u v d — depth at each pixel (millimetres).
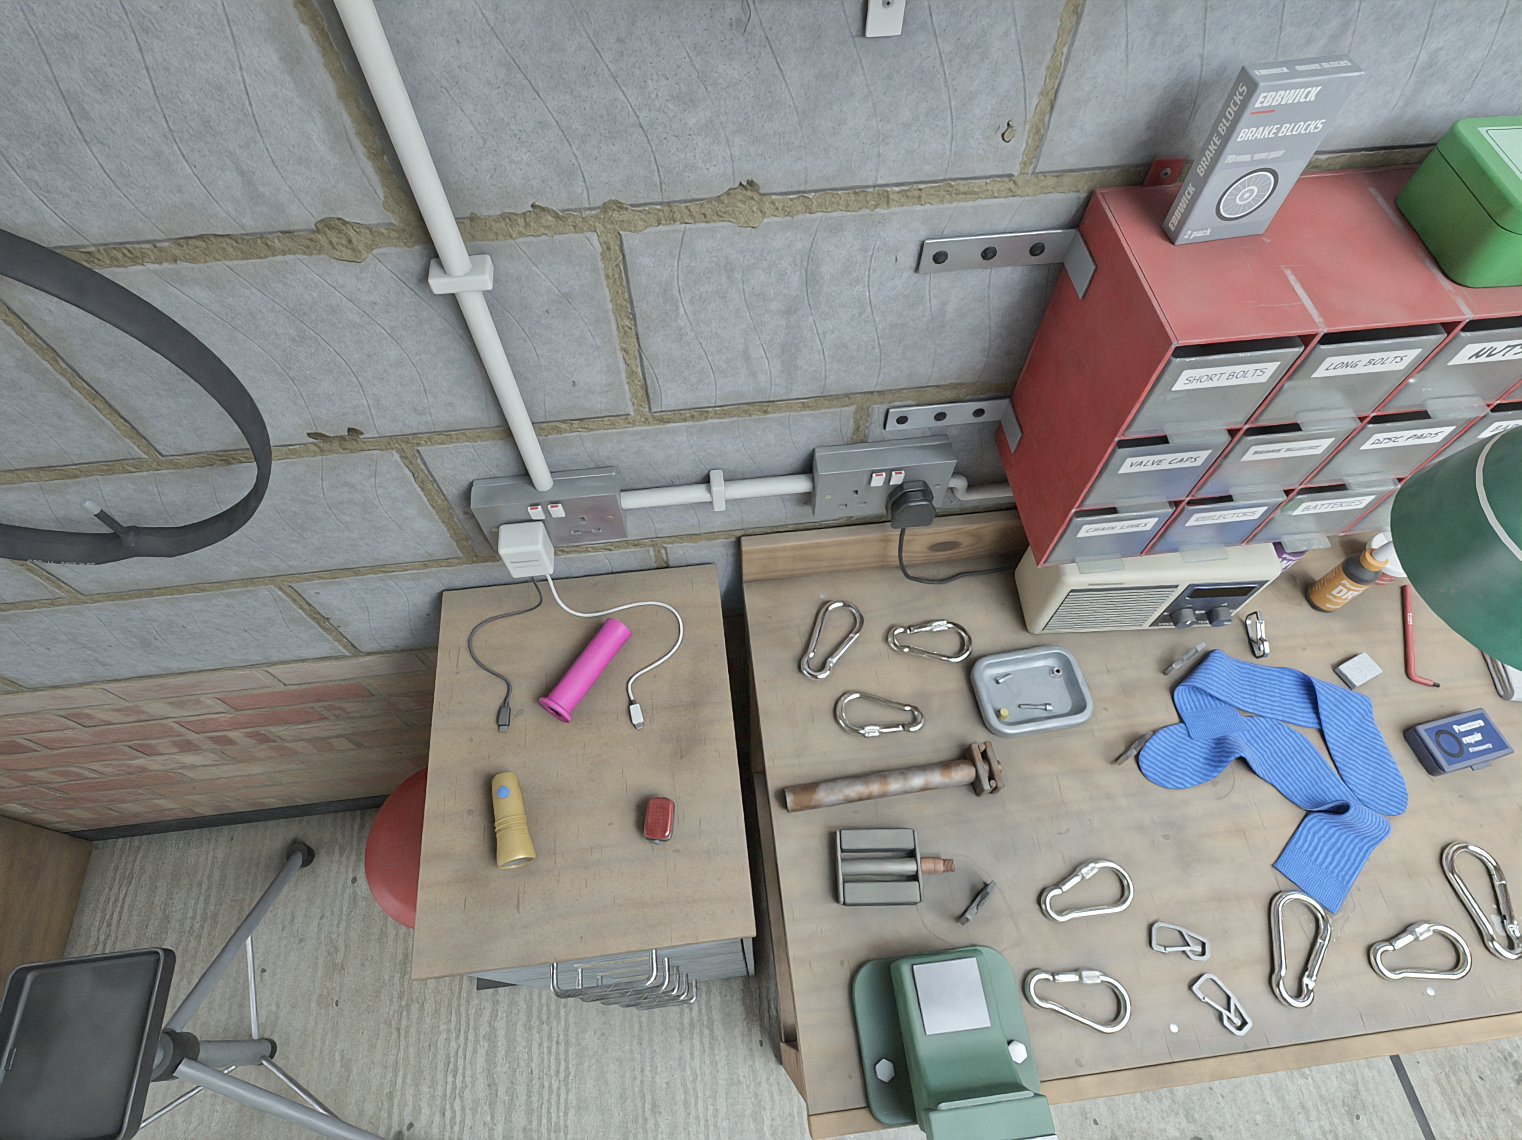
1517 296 557
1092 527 733
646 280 642
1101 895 861
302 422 733
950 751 938
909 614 1026
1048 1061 786
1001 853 882
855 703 967
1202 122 581
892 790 891
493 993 1610
